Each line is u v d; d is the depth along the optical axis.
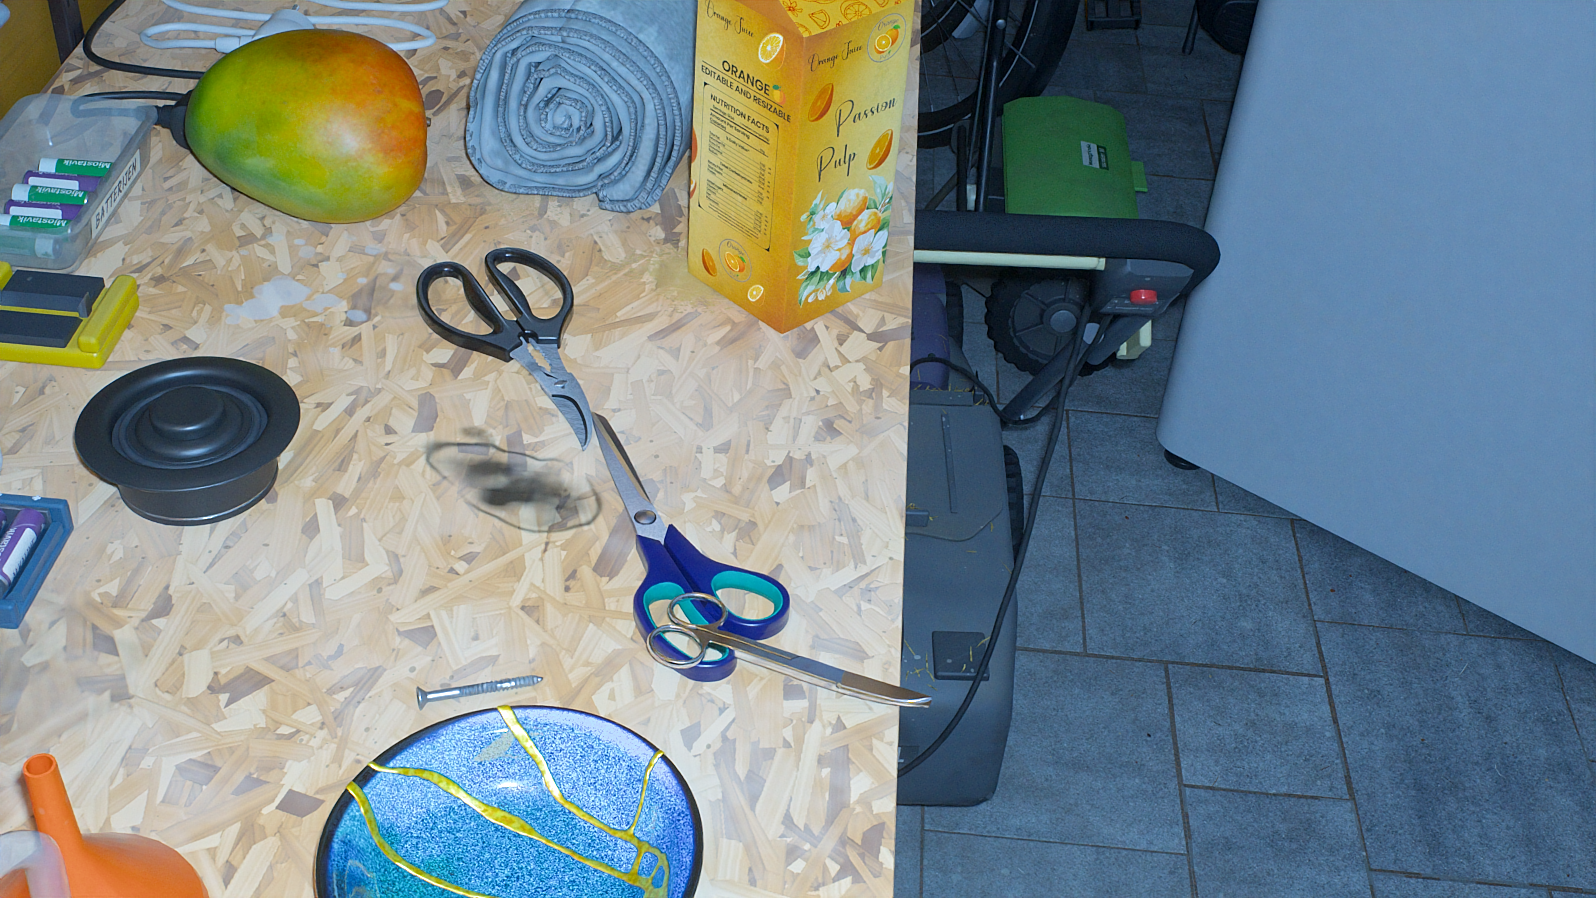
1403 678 2.290
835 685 0.880
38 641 0.889
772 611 0.937
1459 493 2.297
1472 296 2.159
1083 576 2.397
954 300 2.615
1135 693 2.241
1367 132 2.145
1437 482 2.310
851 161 1.082
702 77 1.077
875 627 0.933
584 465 1.017
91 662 0.881
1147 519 2.494
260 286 1.130
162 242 1.160
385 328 1.104
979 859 2.029
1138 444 2.621
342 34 1.145
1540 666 2.322
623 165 1.189
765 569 0.961
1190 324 2.446
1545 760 2.198
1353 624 2.361
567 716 0.817
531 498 0.992
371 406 1.046
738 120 1.069
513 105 1.183
